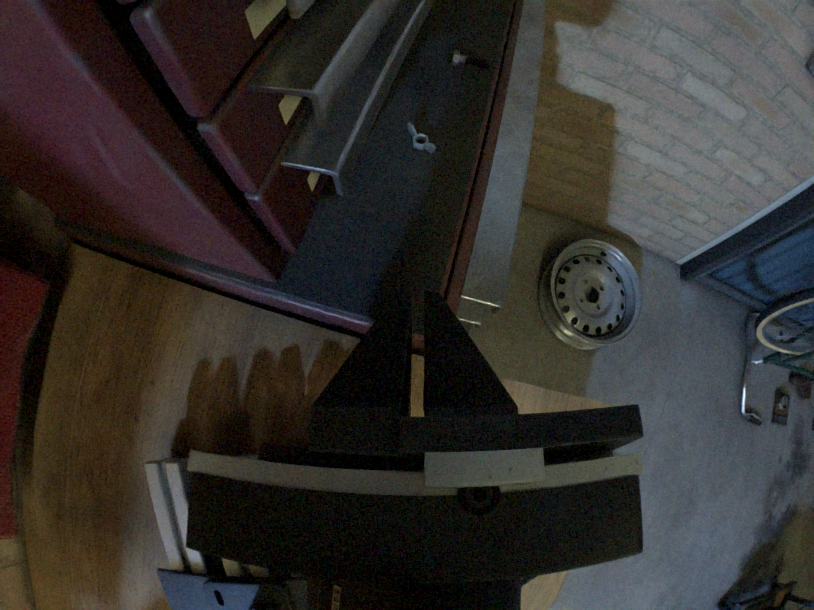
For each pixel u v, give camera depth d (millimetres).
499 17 359
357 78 202
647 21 491
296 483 68
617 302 1183
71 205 214
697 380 1207
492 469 64
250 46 119
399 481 68
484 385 85
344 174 197
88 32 55
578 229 1336
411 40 235
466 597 60
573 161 1024
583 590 1012
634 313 1147
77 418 286
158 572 215
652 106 702
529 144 335
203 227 181
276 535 62
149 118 99
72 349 304
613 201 1132
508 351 1222
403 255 280
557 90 786
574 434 67
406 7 224
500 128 338
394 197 292
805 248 786
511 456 65
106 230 270
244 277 274
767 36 335
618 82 684
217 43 99
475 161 307
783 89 414
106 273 325
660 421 1169
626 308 1193
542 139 984
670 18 454
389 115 312
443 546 61
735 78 487
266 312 320
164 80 103
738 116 573
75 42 52
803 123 443
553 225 1336
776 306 709
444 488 67
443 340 111
